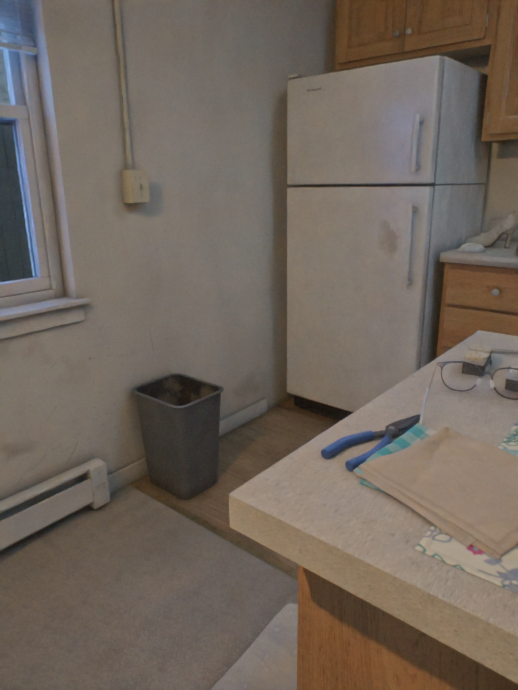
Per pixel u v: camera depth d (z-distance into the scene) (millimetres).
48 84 1663
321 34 2659
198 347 2373
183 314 2266
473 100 2257
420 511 474
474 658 374
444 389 762
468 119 2252
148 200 1936
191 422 1973
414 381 794
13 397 1740
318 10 2607
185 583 1639
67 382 1887
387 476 524
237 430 2648
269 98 2445
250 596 1584
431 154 2030
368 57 2521
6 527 1720
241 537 1848
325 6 2644
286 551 477
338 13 2566
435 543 438
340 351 2513
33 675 1338
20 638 1448
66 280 1869
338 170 2298
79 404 1942
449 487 503
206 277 2333
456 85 2092
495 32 2173
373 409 699
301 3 2500
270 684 1267
